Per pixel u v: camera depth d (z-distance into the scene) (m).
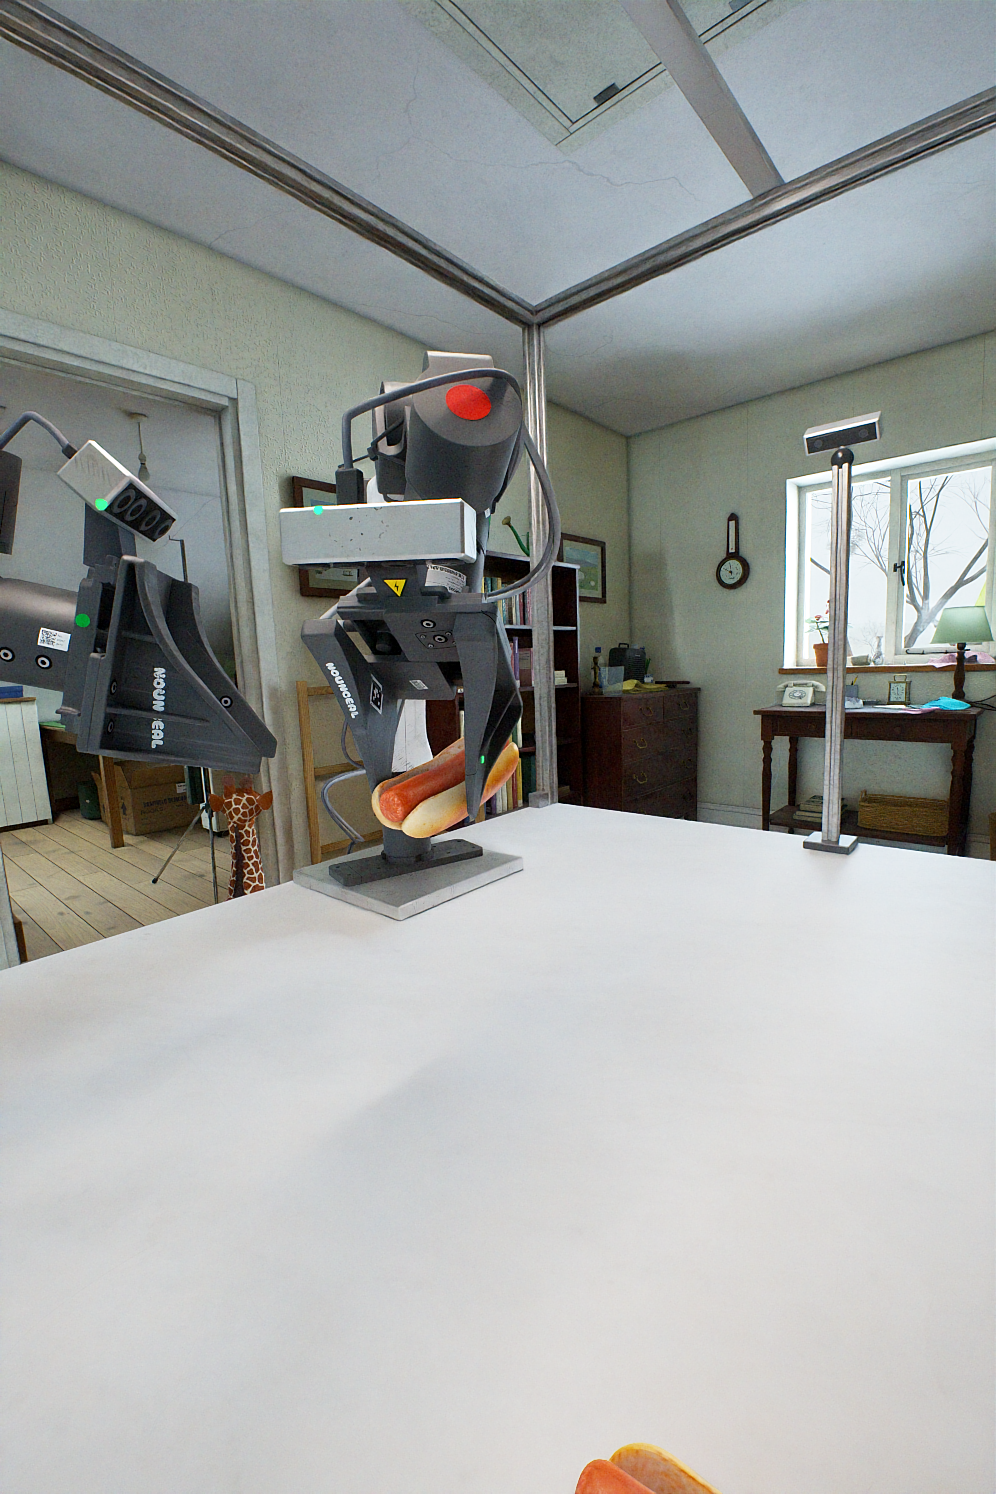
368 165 1.677
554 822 1.102
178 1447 0.218
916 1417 0.217
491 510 0.424
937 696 3.004
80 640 0.319
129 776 4.445
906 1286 0.266
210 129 0.671
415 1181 0.337
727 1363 0.240
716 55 1.372
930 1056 0.421
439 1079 0.423
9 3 0.534
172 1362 0.247
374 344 2.473
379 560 0.291
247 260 2.050
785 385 3.196
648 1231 0.301
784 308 2.471
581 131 1.576
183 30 1.274
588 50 1.357
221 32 1.285
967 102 0.689
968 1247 0.282
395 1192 0.331
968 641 2.691
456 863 0.837
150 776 4.179
